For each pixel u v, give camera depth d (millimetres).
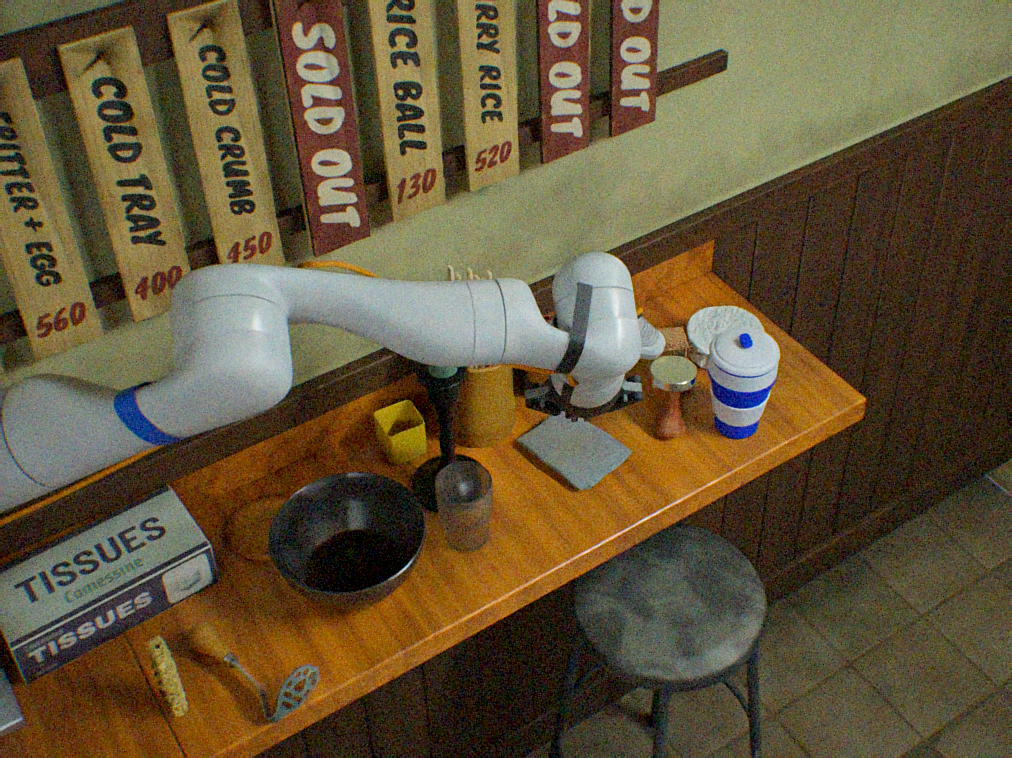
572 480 1565
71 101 1213
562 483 1580
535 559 1492
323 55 1301
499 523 1533
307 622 1430
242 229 1362
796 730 2390
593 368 1089
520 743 2320
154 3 1190
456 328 1047
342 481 1490
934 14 1890
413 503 1461
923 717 2407
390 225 1516
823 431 1663
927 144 2059
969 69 2015
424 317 1042
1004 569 2663
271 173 1383
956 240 2270
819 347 2201
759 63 1731
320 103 1328
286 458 1599
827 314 2160
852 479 2533
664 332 1687
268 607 1446
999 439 2811
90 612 1375
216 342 974
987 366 2605
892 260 2185
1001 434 2821
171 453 1487
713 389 1601
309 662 1391
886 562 2680
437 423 1660
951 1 1897
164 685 1306
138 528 1454
